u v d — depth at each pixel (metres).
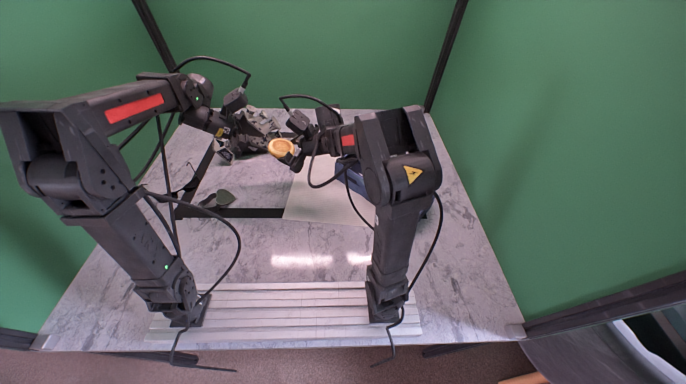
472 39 0.785
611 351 0.553
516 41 0.595
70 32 0.593
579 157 0.443
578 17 0.440
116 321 0.546
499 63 0.658
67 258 0.588
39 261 0.530
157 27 0.857
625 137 0.370
